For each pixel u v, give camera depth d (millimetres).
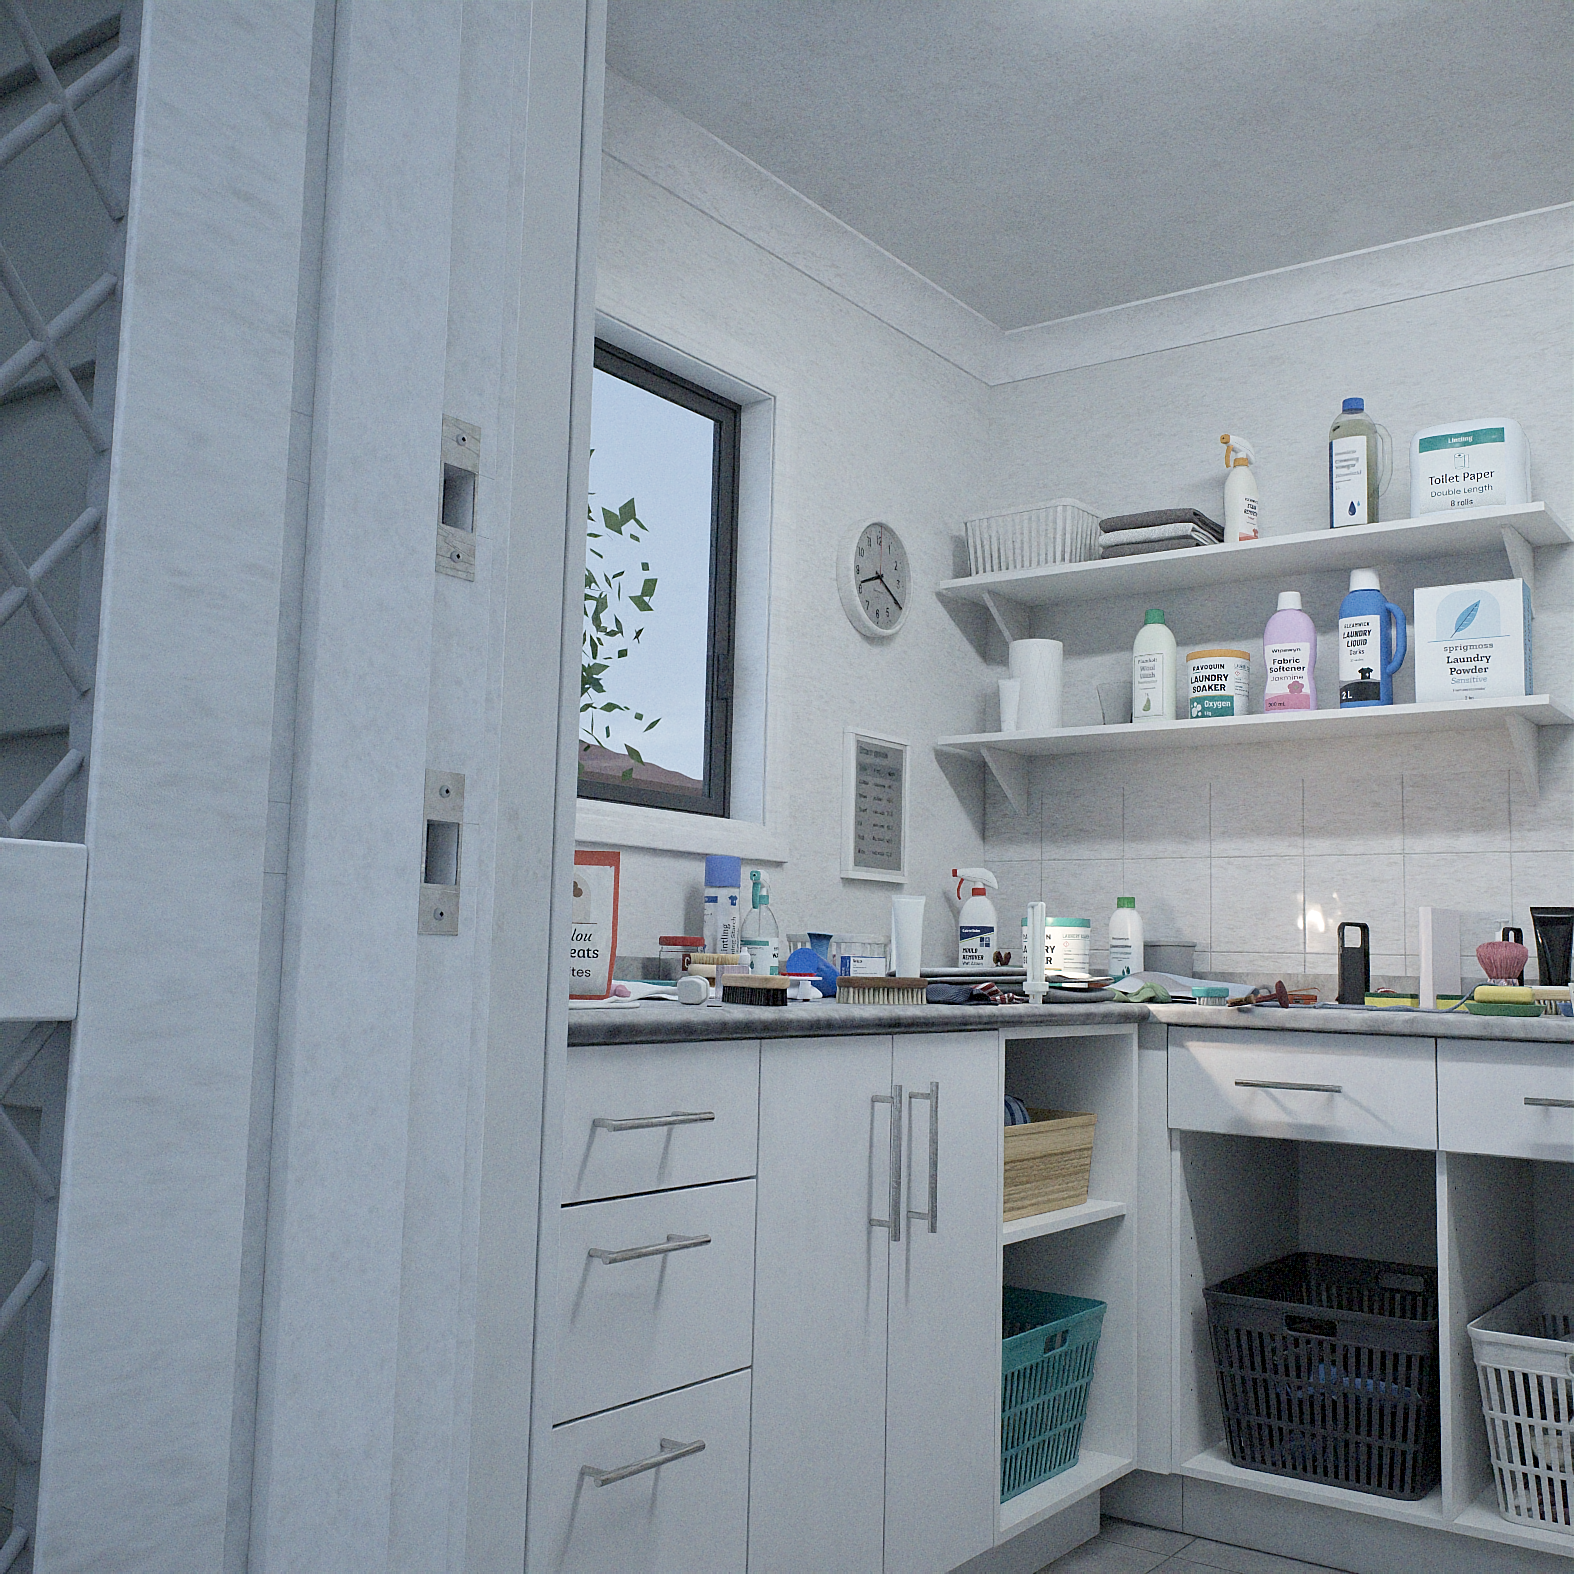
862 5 2552
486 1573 877
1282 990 2753
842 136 2957
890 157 3030
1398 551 3257
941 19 2585
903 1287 2224
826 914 3306
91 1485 555
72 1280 553
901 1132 2155
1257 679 3495
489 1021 895
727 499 3230
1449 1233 2592
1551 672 3156
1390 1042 2645
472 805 743
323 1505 647
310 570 670
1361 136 2912
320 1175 653
